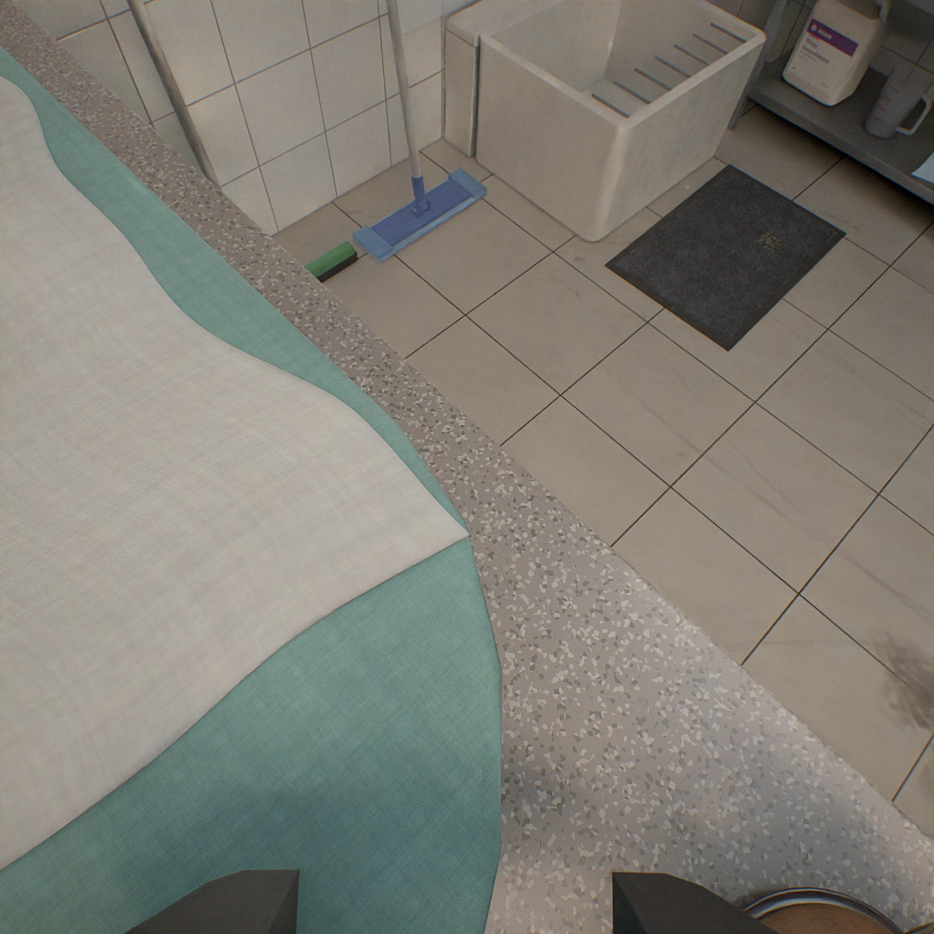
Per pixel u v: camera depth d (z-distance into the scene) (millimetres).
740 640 1213
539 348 1524
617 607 311
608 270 1653
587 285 1625
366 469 253
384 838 195
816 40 1703
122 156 449
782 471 1391
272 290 397
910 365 1544
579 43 1796
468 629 226
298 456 255
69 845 190
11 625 220
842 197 1822
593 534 328
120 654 217
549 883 256
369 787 201
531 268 1645
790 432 1439
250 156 1456
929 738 1142
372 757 205
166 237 309
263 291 396
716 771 278
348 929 184
